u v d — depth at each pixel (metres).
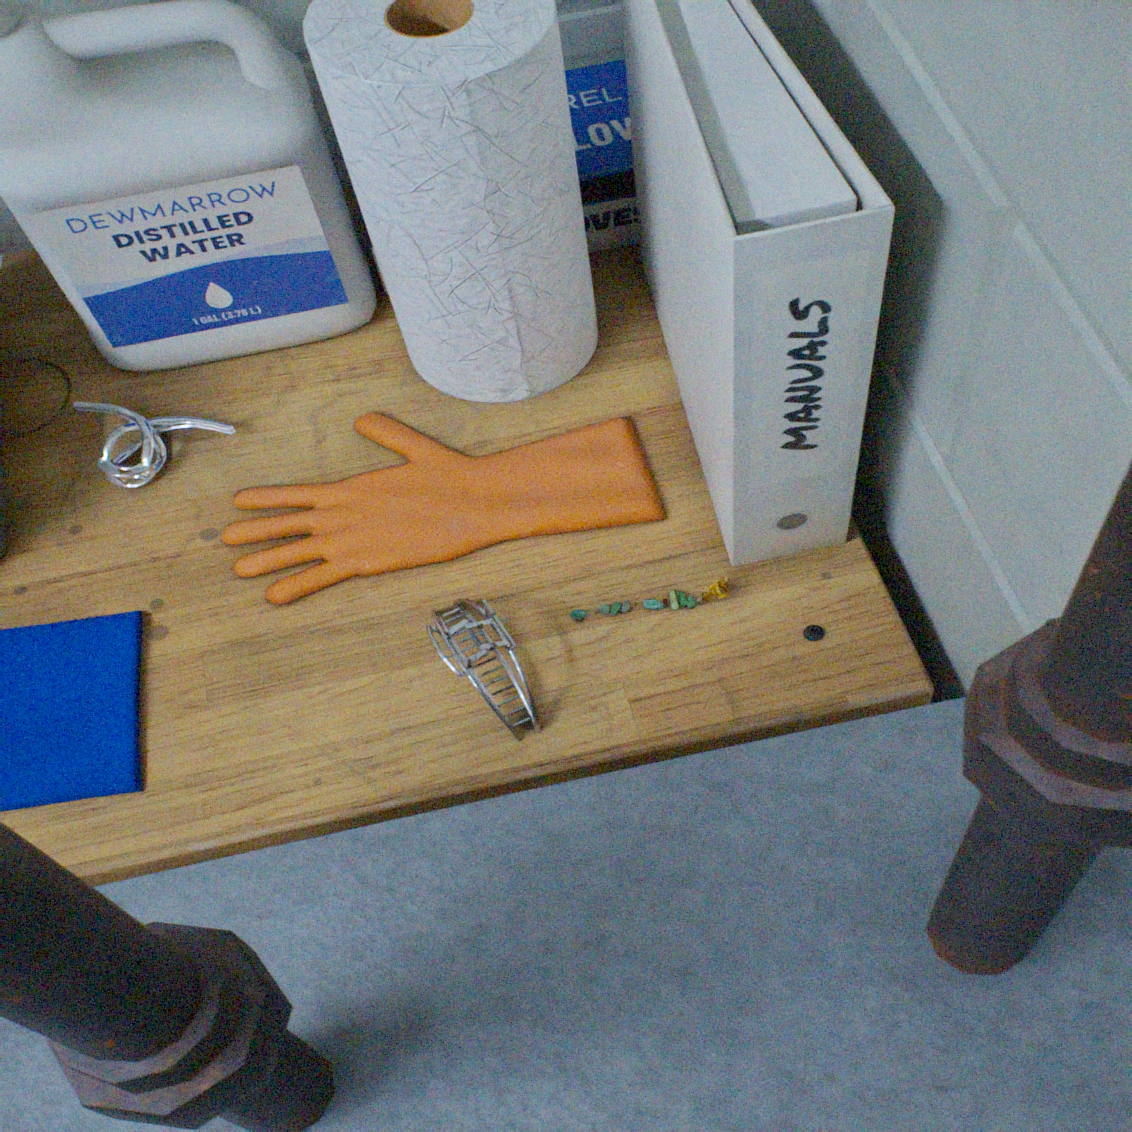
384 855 0.562
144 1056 0.375
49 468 0.944
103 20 0.793
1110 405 0.538
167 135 0.821
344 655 0.844
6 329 1.021
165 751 0.816
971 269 0.634
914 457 0.791
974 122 0.588
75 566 0.896
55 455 0.950
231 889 0.559
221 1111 0.408
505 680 0.826
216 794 0.798
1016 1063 0.501
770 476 0.776
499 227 0.805
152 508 0.918
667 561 0.865
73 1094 0.519
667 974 0.527
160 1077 0.379
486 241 0.811
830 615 0.834
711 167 0.632
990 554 0.723
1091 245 0.517
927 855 0.545
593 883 0.548
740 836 0.555
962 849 0.443
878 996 0.517
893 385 0.794
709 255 0.680
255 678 0.839
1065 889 0.432
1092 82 0.485
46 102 0.793
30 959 0.300
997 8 0.540
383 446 0.934
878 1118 0.494
